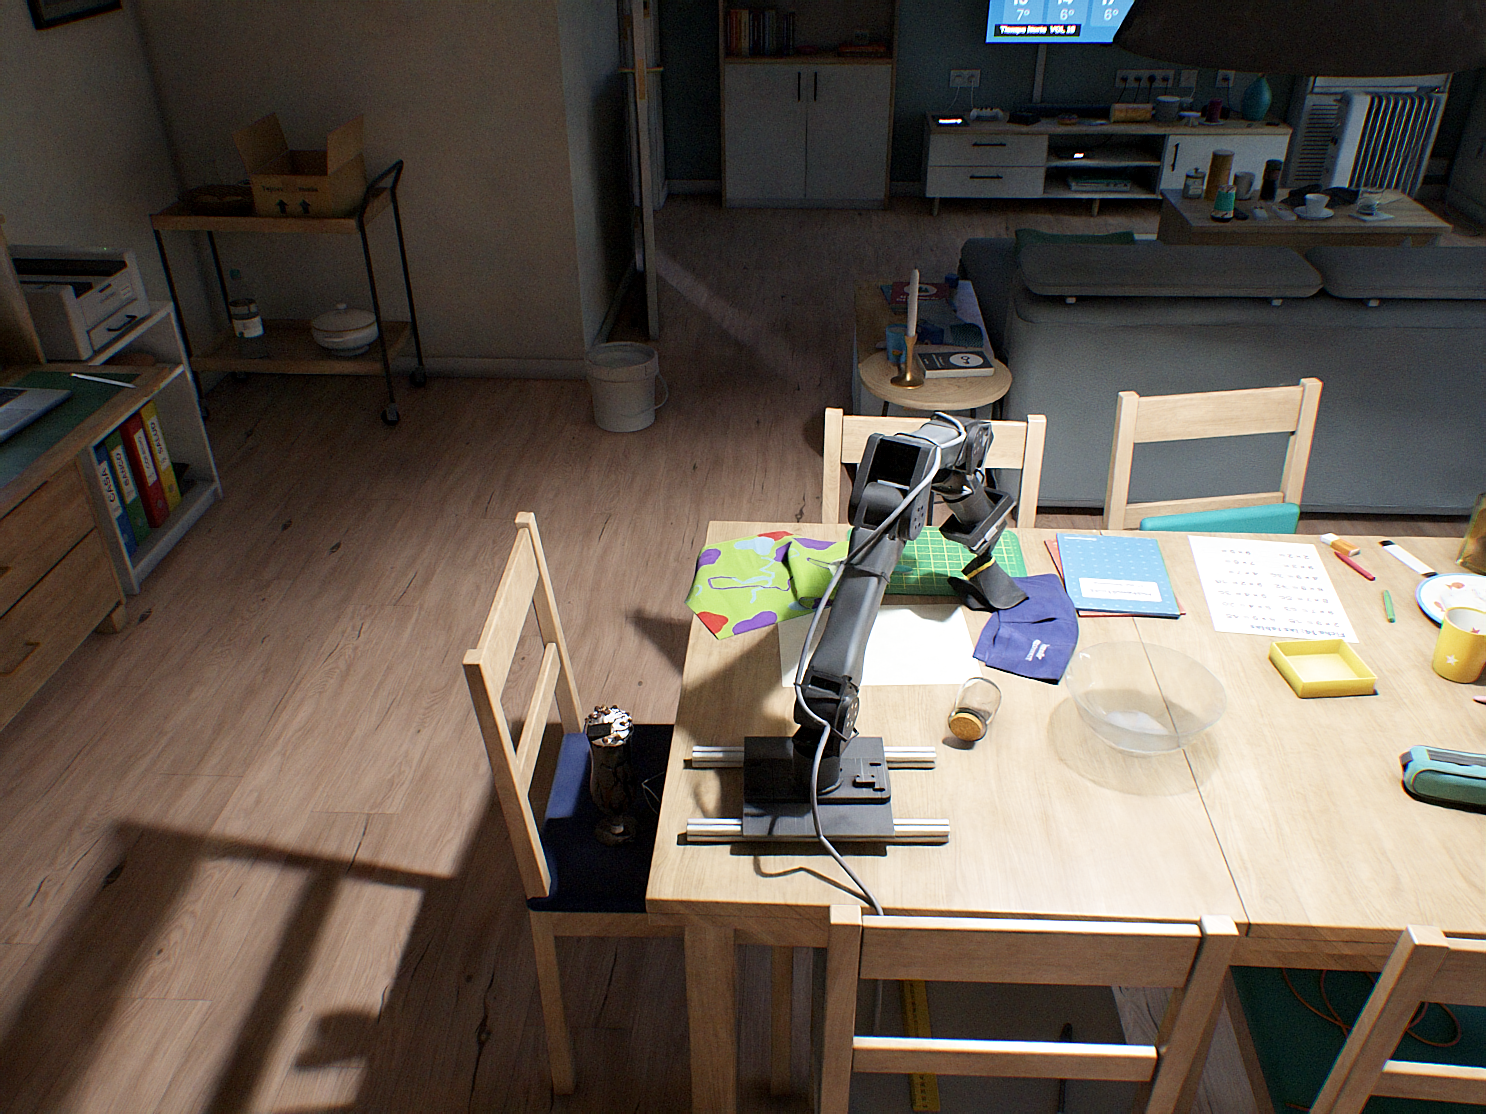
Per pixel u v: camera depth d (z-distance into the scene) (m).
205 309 4.529
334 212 3.906
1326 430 3.443
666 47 6.494
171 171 4.277
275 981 2.252
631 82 6.267
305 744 2.821
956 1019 1.614
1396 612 1.939
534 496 3.841
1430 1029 1.603
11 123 3.439
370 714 2.914
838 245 6.059
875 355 3.463
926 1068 1.372
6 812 2.637
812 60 6.209
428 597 3.348
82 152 3.766
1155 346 3.338
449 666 3.076
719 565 2.059
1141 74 6.437
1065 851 1.496
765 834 1.484
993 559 1.920
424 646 3.151
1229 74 6.417
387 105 4.155
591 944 2.320
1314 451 3.478
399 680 3.028
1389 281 3.234
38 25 3.531
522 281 4.457
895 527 1.515
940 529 1.866
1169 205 5.185
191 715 2.914
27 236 3.514
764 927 1.451
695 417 4.342
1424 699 1.751
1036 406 3.448
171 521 3.573
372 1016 2.185
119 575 3.332
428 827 2.589
